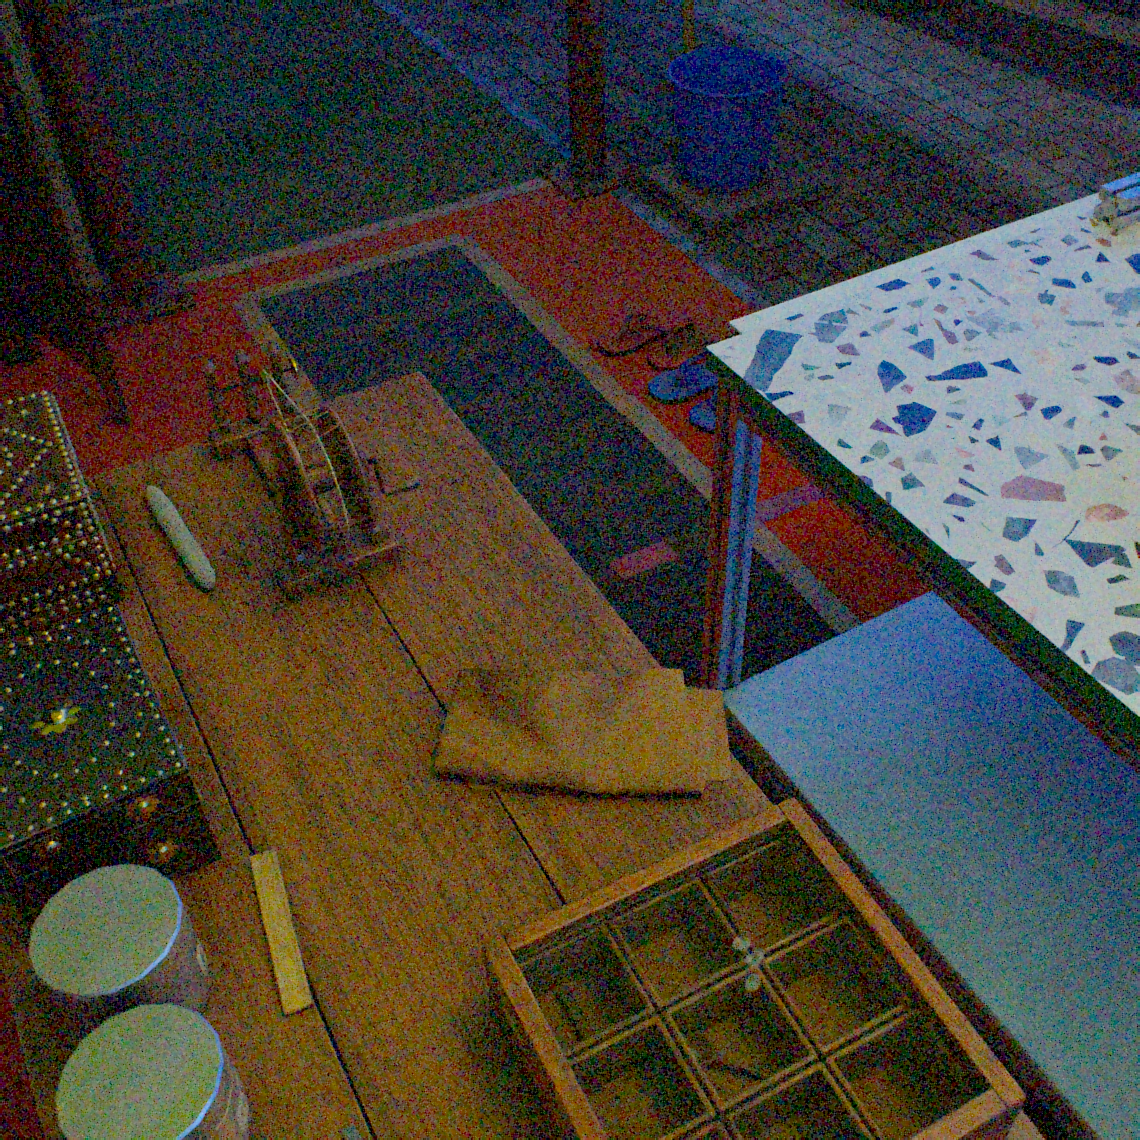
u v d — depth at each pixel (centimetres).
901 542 116.0
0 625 98.8
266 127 342.9
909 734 157.4
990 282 139.8
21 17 251.5
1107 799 149.9
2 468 98.1
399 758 90.8
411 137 337.5
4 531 94.0
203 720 93.6
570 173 318.7
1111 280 139.9
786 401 123.7
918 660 166.5
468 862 84.4
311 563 103.4
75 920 72.2
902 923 140.7
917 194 311.0
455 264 288.1
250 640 99.5
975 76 363.7
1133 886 141.2
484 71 369.6
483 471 114.8
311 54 380.4
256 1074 73.8
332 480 98.0
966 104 349.7
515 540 107.9
